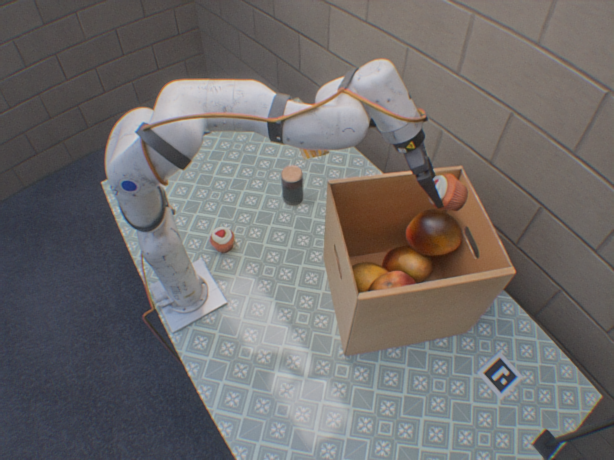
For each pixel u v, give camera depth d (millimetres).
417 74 1217
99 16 2077
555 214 1025
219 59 2534
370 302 773
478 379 978
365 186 959
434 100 1215
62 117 2364
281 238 1252
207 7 2277
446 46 1062
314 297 1130
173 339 1050
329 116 574
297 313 1100
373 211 1038
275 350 1036
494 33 908
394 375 993
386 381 984
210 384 978
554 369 982
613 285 940
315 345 1044
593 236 941
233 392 967
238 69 2360
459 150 1233
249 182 1396
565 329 1170
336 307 1056
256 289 1145
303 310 1106
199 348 1036
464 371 993
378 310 809
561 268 1087
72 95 2312
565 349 1205
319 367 1008
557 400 928
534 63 859
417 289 766
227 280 1162
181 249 909
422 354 1026
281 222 1290
